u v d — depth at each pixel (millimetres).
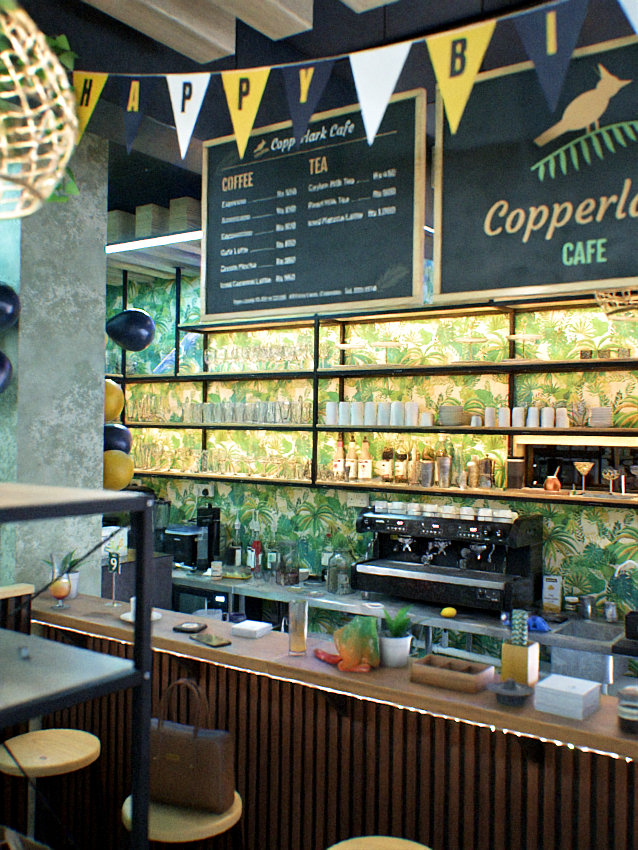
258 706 2821
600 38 3074
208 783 2240
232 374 5620
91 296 3669
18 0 2193
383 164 2269
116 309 6772
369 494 5376
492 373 4863
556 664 4097
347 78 3459
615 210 1914
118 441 3929
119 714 3199
